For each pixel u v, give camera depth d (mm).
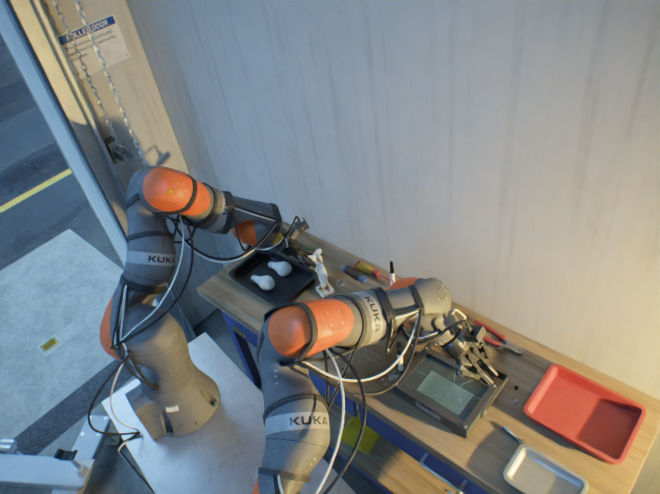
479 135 1292
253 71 1770
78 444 2369
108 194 2223
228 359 1824
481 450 1344
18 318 3315
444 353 1591
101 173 2164
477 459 1327
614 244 1206
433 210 1562
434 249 1662
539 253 1377
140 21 2087
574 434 1333
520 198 1317
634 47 940
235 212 1626
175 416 1585
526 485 1255
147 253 1419
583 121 1088
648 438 1298
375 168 1631
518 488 1233
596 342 1417
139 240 1430
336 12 1375
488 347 1584
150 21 2035
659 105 967
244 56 1756
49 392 2817
